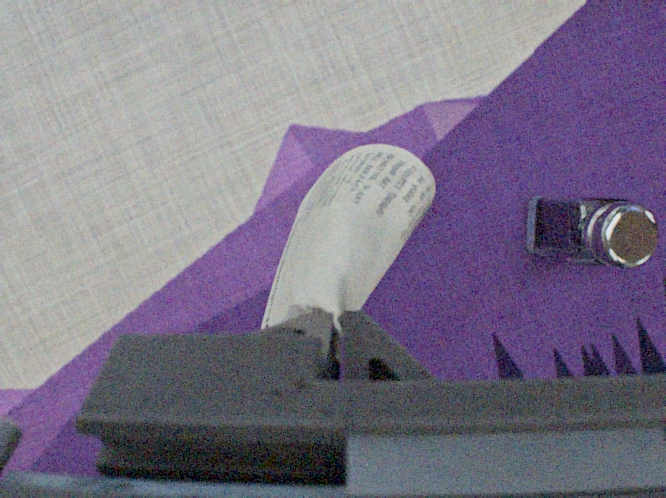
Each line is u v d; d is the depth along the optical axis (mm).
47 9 353
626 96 388
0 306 372
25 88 358
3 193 364
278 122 373
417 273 391
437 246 390
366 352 109
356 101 375
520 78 381
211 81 367
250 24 364
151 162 369
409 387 67
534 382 67
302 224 178
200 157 371
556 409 63
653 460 58
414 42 373
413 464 60
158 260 377
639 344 410
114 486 64
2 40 353
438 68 376
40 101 359
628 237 293
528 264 396
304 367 71
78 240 371
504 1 374
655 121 392
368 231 138
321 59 370
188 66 364
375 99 376
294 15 366
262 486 64
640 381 66
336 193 155
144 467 69
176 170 371
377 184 148
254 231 379
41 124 361
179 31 361
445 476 59
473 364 401
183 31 362
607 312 405
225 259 380
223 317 384
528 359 404
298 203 380
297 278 137
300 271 139
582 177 392
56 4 353
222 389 68
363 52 372
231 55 366
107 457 70
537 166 389
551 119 386
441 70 377
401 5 370
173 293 380
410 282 391
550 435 62
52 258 371
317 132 375
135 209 372
